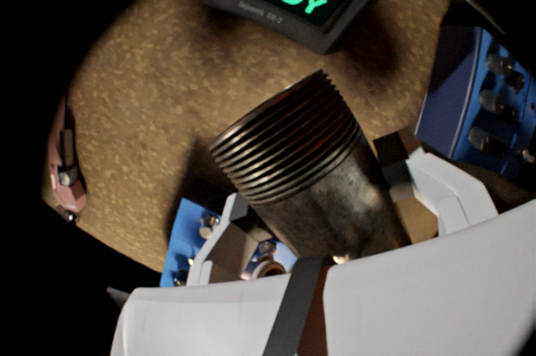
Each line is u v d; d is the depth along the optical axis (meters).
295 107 0.055
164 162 0.175
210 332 0.050
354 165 0.066
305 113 0.056
